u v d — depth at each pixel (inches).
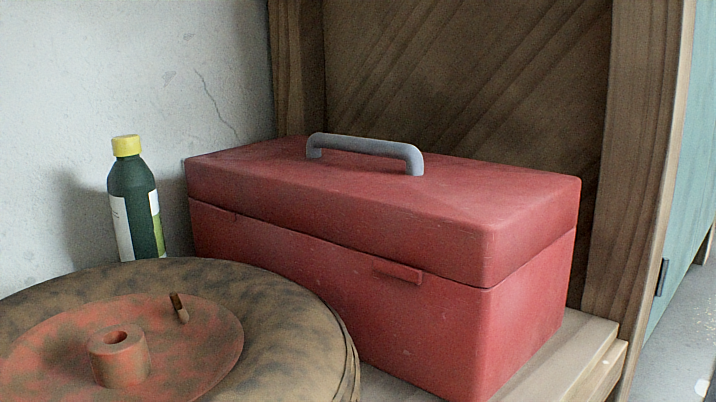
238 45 31.76
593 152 22.67
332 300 20.58
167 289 20.12
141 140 28.78
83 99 25.83
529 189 18.25
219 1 30.00
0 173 23.70
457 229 15.54
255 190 21.98
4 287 25.03
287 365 14.18
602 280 22.07
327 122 33.87
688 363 29.83
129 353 15.61
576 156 23.30
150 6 27.07
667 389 27.76
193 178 25.24
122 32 26.36
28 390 15.62
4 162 23.72
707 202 33.64
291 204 20.60
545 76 23.17
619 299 21.72
